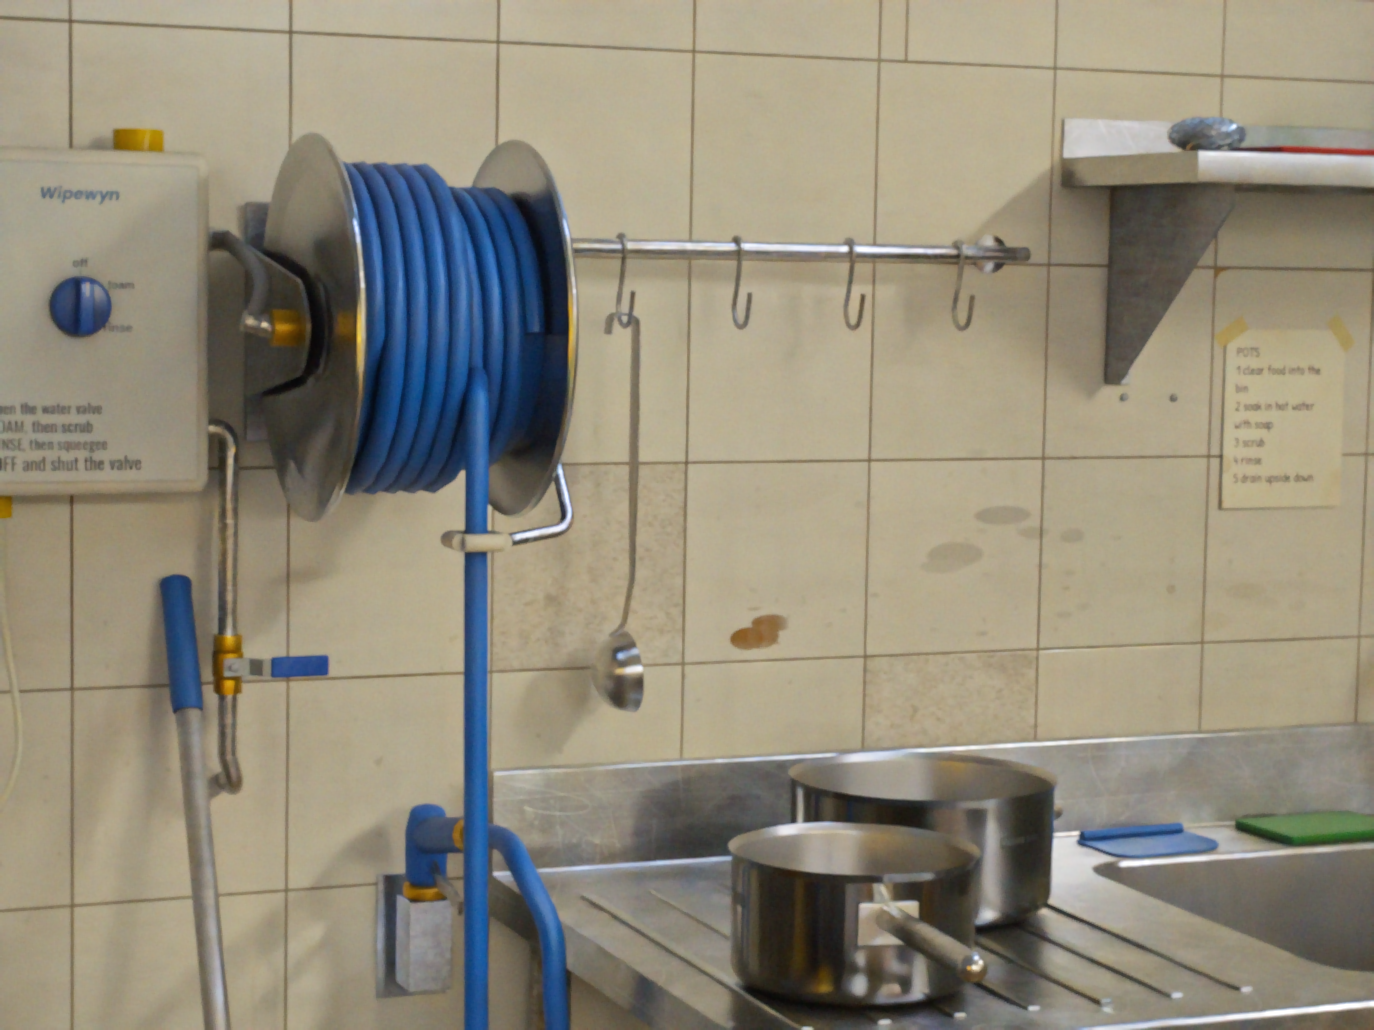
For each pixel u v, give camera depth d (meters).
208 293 2.523
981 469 2.931
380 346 2.338
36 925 2.604
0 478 2.457
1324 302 3.070
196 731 2.559
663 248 2.719
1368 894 2.959
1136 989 2.341
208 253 2.519
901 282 2.877
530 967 2.717
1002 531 2.947
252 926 2.681
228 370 2.624
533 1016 2.714
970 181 2.896
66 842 2.607
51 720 2.592
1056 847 2.902
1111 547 2.998
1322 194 3.057
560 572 2.766
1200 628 3.049
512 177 2.492
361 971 2.726
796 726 2.877
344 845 2.708
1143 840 2.931
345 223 2.344
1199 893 2.881
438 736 2.734
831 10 2.820
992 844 2.505
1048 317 2.945
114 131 2.510
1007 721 2.969
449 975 2.690
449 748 2.739
